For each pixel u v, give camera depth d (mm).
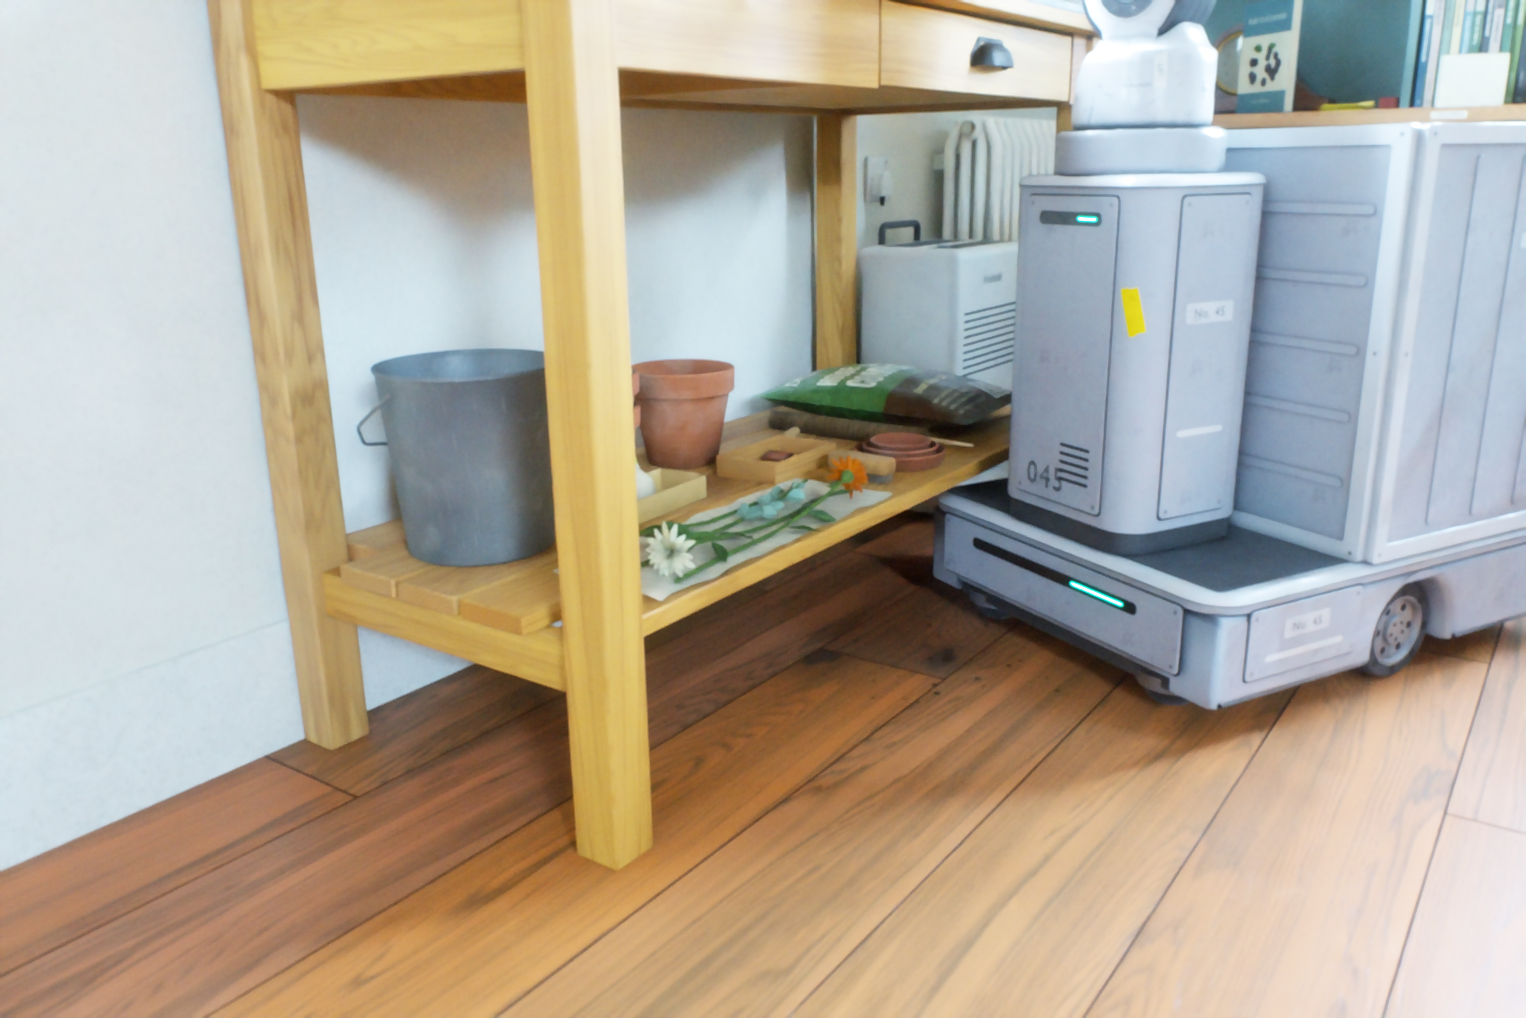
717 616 1796
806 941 1041
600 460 1041
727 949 1032
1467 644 1649
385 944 1046
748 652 1661
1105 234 1392
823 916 1075
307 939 1055
